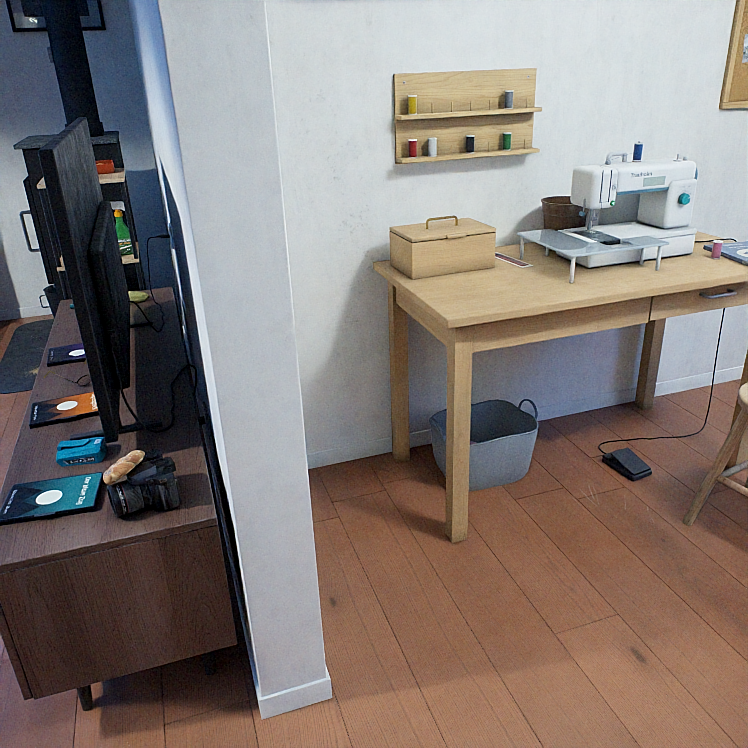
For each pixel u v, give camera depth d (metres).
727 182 2.536
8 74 3.573
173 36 0.937
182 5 0.926
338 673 1.597
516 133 2.170
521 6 2.032
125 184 2.967
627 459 2.324
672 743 1.406
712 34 2.276
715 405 2.748
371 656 1.640
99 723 1.496
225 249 1.073
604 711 1.480
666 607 1.753
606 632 1.683
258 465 1.246
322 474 2.382
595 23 2.128
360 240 2.153
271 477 1.265
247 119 1.009
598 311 1.868
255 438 1.222
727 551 1.941
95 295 1.574
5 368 3.341
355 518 2.143
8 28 3.497
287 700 1.493
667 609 1.746
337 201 2.080
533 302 1.759
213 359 1.138
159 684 1.586
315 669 1.494
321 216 2.082
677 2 2.190
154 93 1.738
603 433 2.574
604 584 1.837
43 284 4.029
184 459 1.559
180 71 0.956
